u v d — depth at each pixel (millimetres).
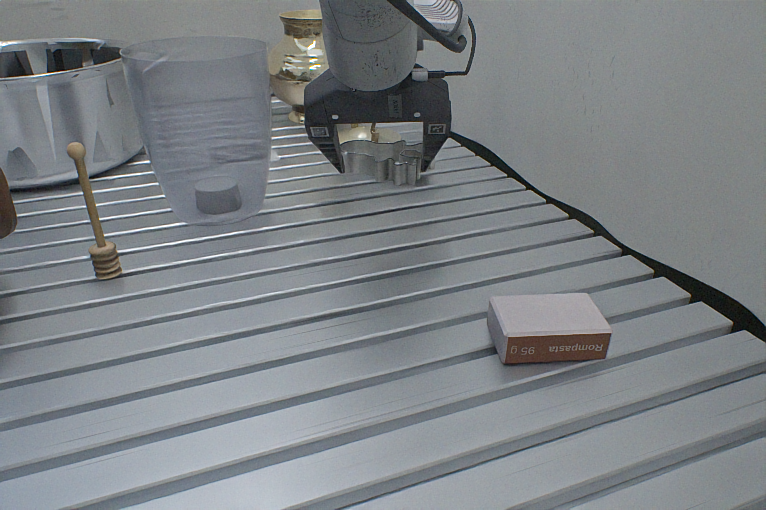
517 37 626
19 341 392
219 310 434
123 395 350
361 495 293
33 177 602
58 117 588
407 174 630
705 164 431
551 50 565
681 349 385
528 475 296
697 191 442
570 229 539
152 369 367
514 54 637
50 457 307
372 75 448
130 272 475
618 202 513
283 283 457
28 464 304
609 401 342
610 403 341
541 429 324
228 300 436
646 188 478
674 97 437
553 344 364
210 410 336
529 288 450
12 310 424
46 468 309
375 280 473
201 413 334
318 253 499
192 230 538
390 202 593
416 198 602
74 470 299
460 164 689
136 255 496
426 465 302
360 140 692
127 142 667
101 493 286
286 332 401
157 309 425
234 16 908
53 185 637
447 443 314
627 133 490
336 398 344
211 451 309
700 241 451
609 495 285
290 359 382
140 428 324
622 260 488
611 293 444
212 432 321
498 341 376
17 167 592
